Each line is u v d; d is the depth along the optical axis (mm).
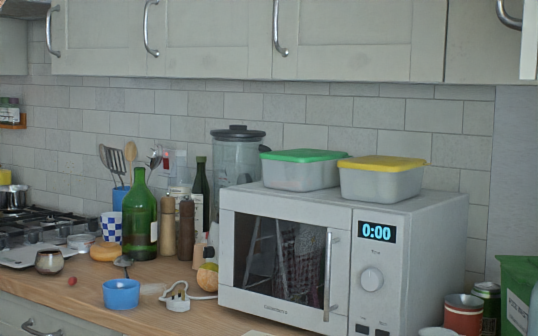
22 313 1855
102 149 2300
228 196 1534
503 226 1613
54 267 1827
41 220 2391
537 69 752
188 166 2209
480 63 1289
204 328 1469
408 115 1731
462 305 1299
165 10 1772
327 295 1343
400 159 1496
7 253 1968
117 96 2390
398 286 1295
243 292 1530
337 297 1380
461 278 1560
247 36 1626
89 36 1974
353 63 1451
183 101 2201
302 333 1454
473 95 1626
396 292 1298
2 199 2474
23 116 2718
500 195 1612
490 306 1385
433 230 1399
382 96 1771
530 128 1558
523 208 1582
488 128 1610
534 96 1547
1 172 2716
